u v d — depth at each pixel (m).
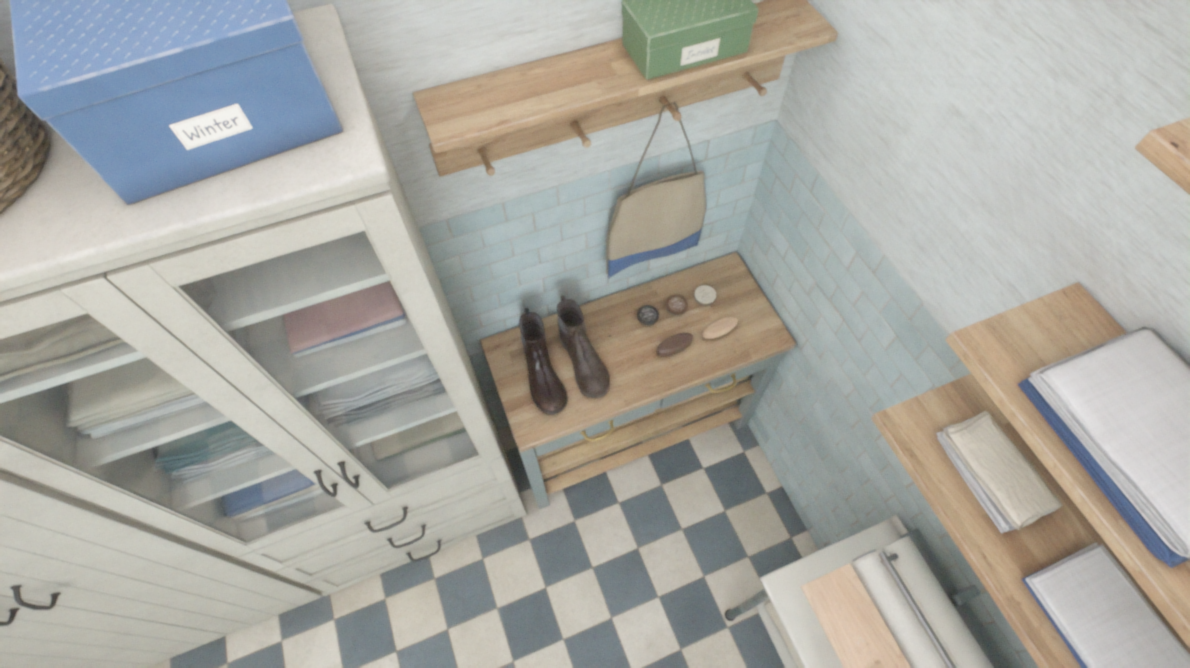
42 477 1.151
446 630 2.392
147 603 1.801
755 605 2.154
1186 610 0.817
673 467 2.711
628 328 2.136
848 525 2.209
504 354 2.088
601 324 2.145
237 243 0.890
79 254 0.802
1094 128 0.979
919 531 1.669
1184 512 0.818
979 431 1.245
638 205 1.764
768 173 1.927
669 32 1.217
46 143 0.891
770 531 2.571
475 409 1.598
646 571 2.495
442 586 2.472
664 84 1.301
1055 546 1.186
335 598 2.452
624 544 2.549
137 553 1.531
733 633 2.380
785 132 1.769
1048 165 1.070
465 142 1.226
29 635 1.674
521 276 1.934
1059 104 1.018
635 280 2.210
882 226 1.521
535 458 2.111
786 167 1.822
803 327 2.040
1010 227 1.182
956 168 1.255
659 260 2.164
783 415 2.415
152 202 0.843
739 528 2.578
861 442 1.939
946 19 1.163
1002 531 1.199
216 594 1.949
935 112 1.258
